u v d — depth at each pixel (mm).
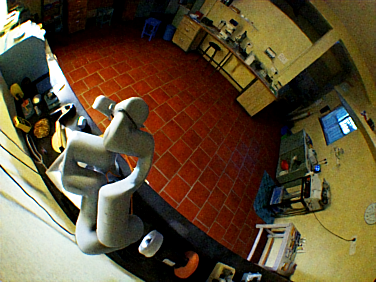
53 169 403
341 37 981
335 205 1082
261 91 2397
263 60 2426
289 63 2096
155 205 637
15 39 215
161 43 2700
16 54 272
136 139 328
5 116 247
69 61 1505
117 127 296
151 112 1822
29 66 419
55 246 183
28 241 100
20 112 421
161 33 2935
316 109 3054
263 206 1986
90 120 657
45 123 484
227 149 2168
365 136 966
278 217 1971
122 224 272
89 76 1589
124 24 2505
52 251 154
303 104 3786
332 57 2471
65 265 153
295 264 910
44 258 108
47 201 331
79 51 1656
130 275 388
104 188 286
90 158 341
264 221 1889
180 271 418
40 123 462
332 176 1464
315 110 3079
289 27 1660
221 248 663
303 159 2368
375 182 531
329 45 1280
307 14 1957
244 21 2122
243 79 2972
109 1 1988
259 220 1853
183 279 490
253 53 2224
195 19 2299
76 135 335
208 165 1872
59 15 1206
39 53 435
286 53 2028
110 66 1827
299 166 2434
